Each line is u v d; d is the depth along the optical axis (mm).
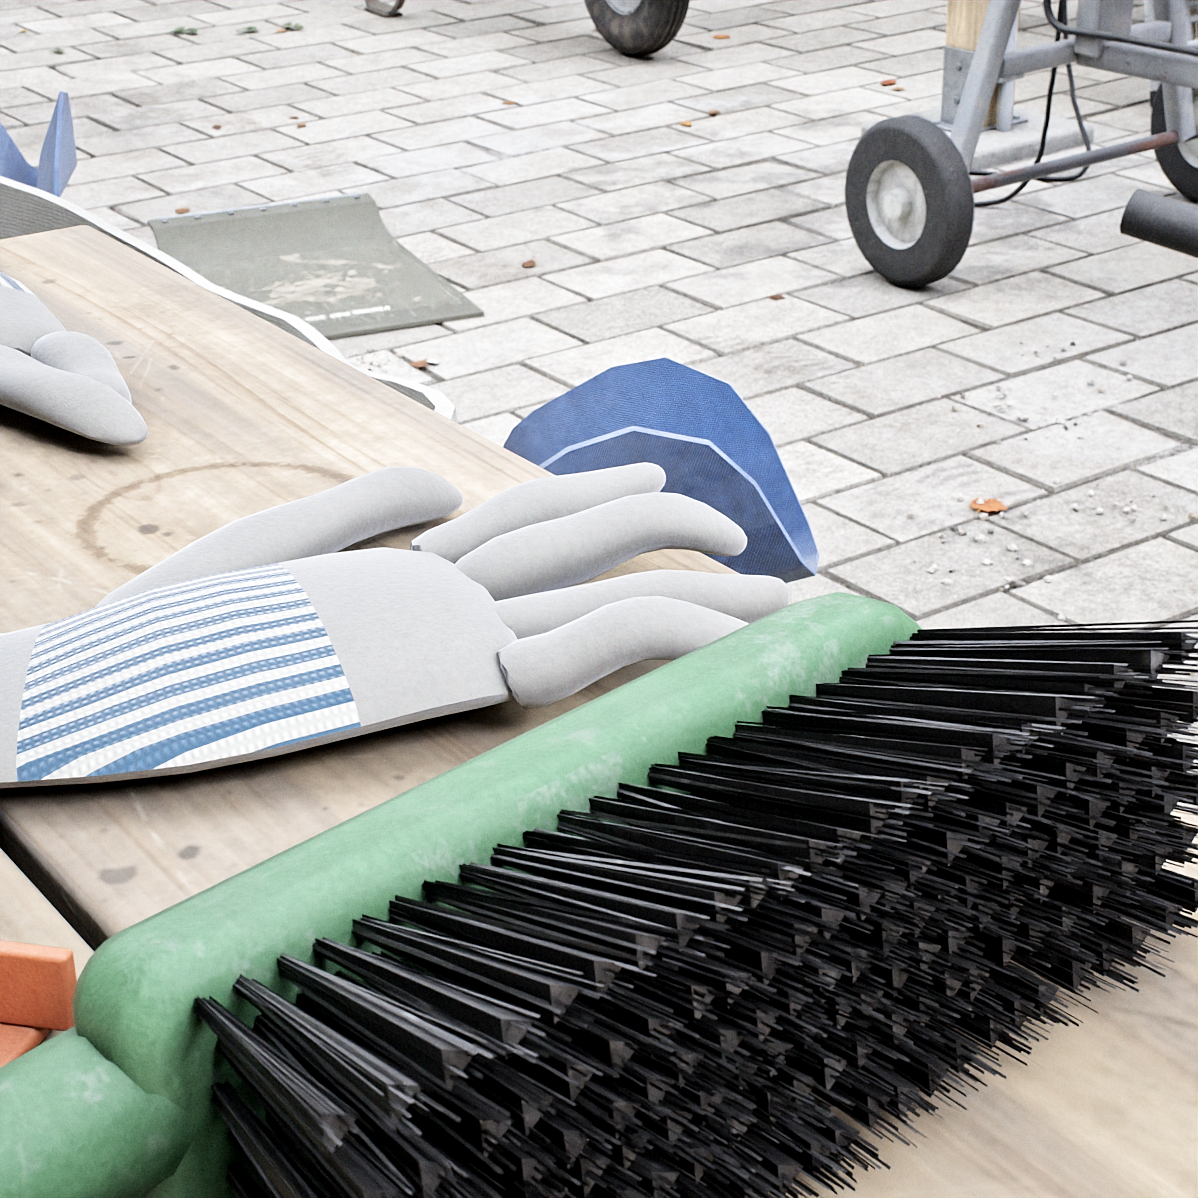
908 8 5298
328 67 4914
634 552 556
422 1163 308
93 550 616
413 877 369
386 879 366
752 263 3547
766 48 4969
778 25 5170
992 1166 377
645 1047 330
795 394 3014
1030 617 2379
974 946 397
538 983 320
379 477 608
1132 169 3961
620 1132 328
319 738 489
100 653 510
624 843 374
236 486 654
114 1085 342
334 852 368
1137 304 3298
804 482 2733
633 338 3238
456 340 3254
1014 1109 390
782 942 349
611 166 4103
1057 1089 395
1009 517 2623
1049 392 2993
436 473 659
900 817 366
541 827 385
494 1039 315
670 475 1007
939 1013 403
